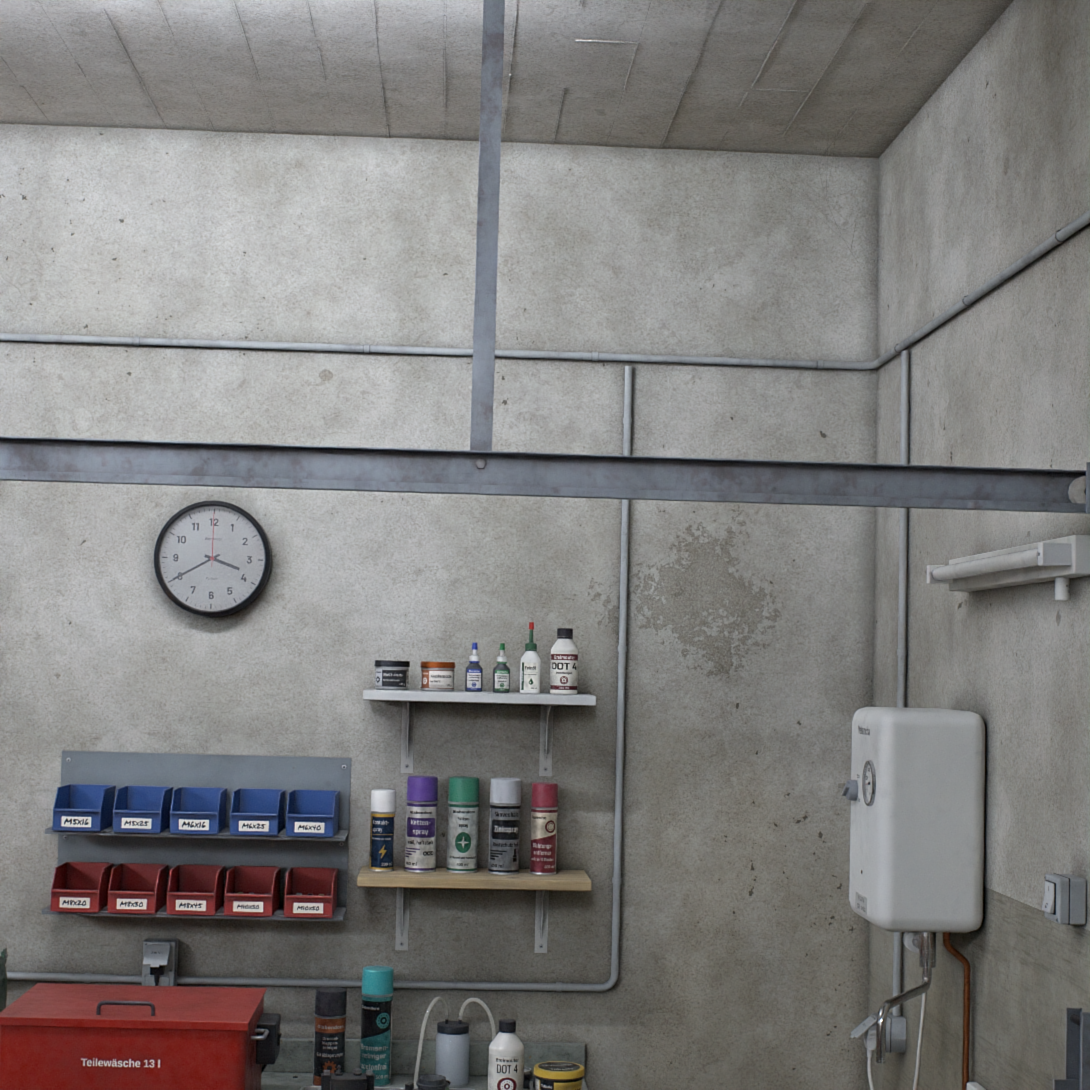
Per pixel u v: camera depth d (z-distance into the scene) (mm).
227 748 3832
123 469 2405
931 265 3525
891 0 3050
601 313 3942
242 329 3897
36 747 3811
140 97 3695
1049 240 2758
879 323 3951
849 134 3827
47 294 3879
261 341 3897
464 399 3912
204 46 3372
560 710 3876
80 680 3825
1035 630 2832
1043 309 2837
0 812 3797
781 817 3885
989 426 3111
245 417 3884
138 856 3804
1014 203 3001
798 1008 3858
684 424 3934
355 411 3897
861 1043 3860
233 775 3827
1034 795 2811
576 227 3952
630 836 3865
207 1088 3218
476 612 3881
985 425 3134
